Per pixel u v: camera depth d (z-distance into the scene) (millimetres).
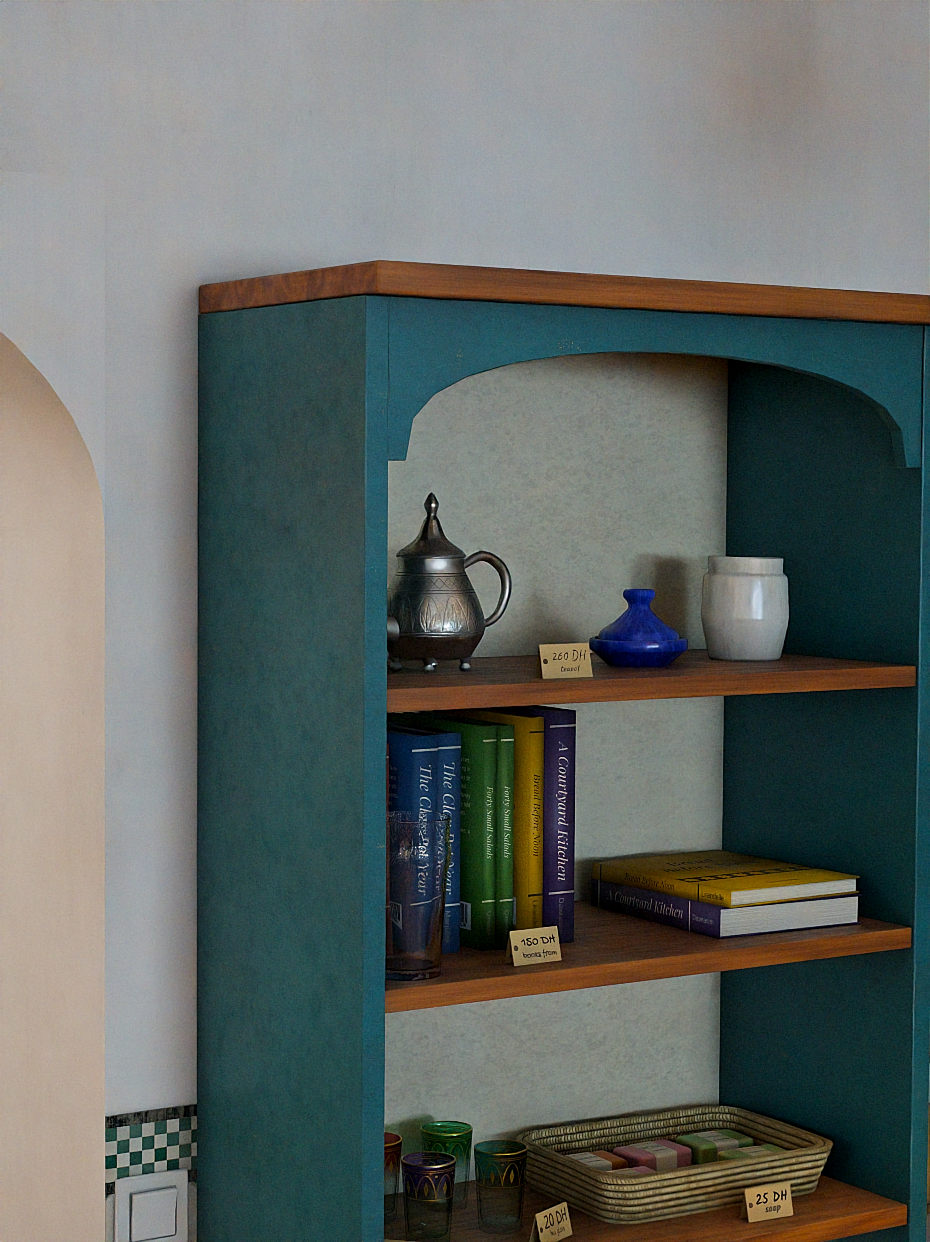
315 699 2358
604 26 2807
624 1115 2878
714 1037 2945
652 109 2848
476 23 2715
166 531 2542
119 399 2507
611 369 2819
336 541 2319
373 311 2269
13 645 2709
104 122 2485
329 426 2325
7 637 2723
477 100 2720
